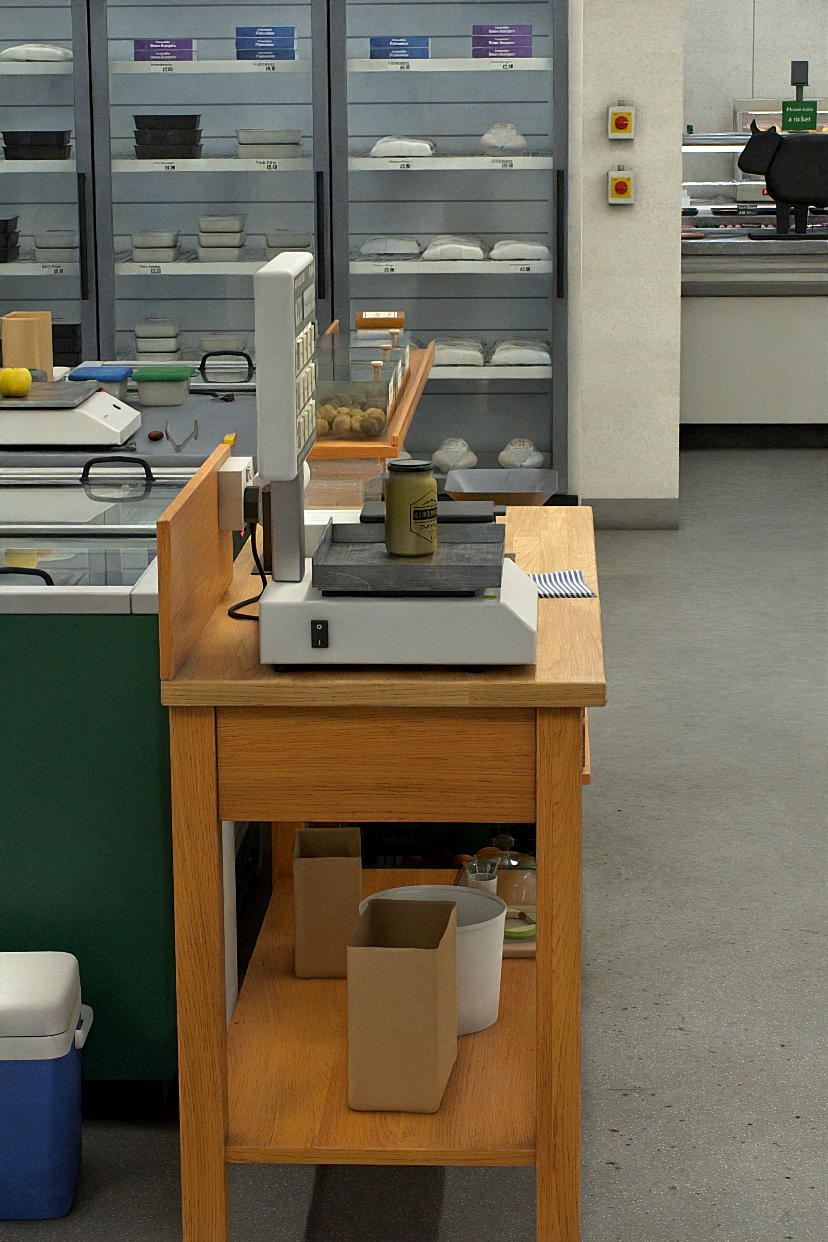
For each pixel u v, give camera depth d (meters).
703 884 5.873
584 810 6.442
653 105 9.801
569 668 3.745
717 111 14.306
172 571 3.680
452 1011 4.128
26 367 6.245
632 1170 4.398
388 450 5.086
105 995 4.526
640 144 9.830
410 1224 4.205
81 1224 4.215
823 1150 4.470
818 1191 4.312
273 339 3.631
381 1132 3.907
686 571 9.297
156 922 4.497
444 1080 4.041
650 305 9.938
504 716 3.724
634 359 9.979
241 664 3.786
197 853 3.772
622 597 8.876
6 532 5.023
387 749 3.741
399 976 3.938
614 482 10.069
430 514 3.891
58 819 4.472
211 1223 3.876
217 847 3.772
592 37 9.766
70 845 4.479
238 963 5.397
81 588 4.426
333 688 3.687
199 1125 3.849
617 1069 4.827
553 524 4.849
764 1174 4.378
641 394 10.002
